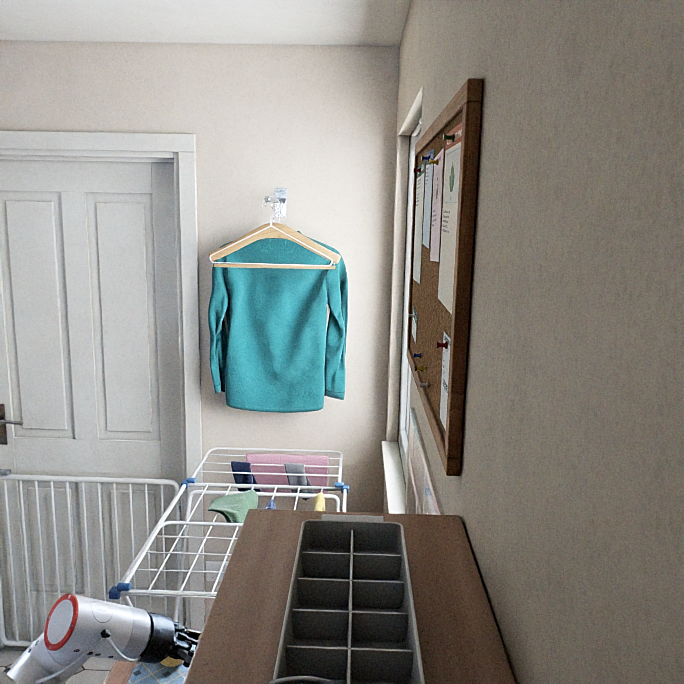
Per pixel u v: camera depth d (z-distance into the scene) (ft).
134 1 5.779
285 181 7.422
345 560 1.860
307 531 2.001
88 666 8.547
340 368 7.543
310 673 1.461
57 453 8.423
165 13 6.112
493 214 1.903
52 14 6.219
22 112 7.359
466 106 2.113
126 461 8.418
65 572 8.760
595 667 1.030
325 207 7.465
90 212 7.865
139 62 7.223
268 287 7.448
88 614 3.167
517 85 1.648
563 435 1.216
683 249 0.785
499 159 1.839
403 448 6.860
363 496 8.120
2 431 8.369
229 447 7.917
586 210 1.123
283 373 7.574
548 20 1.385
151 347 8.161
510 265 1.674
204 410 7.965
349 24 6.341
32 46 7.222
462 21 2.599
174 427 8.311
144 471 8.437
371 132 7.295
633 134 0.937
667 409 0.814
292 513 2.287
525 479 1.476
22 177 7.771
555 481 1.257
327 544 2.009
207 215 7.519
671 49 0.828
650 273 0.871
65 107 7.336
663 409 0.825
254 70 7.205
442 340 2.664
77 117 7.352
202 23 6.412
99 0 5.772
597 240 1.068
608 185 1.027
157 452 8.383
